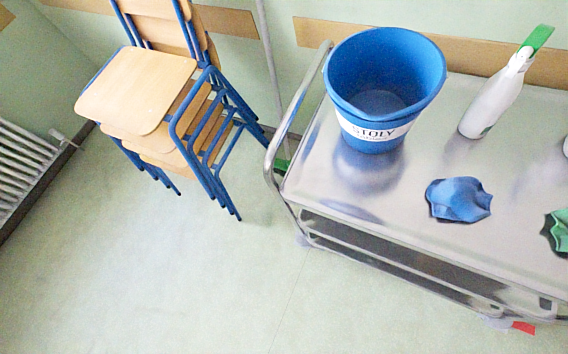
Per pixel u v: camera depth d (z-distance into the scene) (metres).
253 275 1.407
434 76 0.560
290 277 1.370
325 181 0.701
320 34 0.929
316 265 1.371
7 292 1.628
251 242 1.482
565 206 0.577
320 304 1.295
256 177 1.643
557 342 1.084
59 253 1.674
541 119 0.665
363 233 0.896
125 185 1.798
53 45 1.717
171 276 1.485
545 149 0.633
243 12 0.983
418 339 1.170
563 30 0.643
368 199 0.661
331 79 0.614
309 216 0.953
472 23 0.711
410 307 1.224
